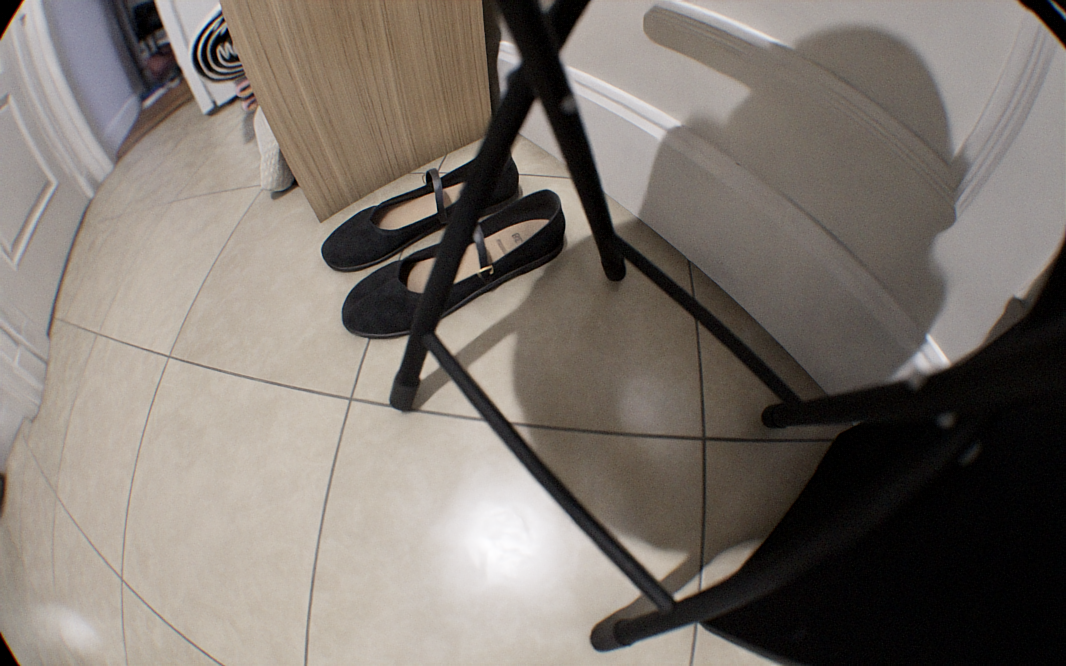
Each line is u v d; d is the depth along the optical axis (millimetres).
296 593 244
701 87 284
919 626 64
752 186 301
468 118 492
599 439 324
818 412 194
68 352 346
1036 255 95
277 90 286
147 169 642
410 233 414
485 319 381
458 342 369
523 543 282
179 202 521
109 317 386
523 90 175
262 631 218
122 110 900
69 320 384
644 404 340
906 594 86
